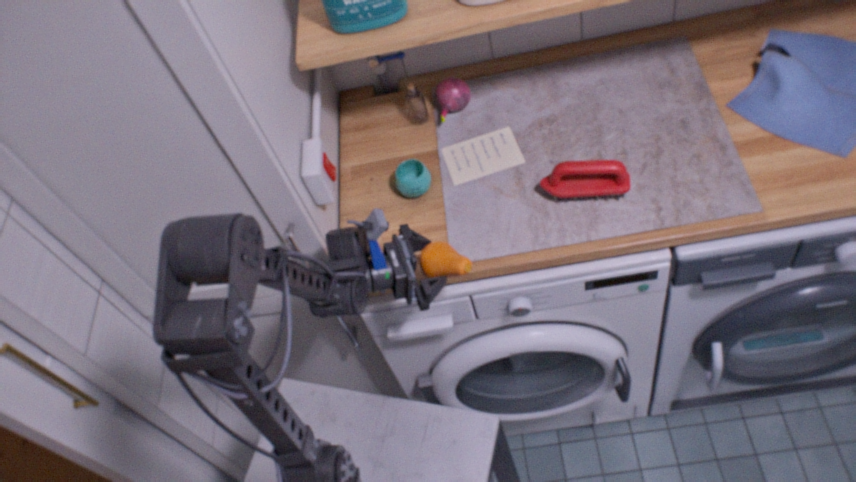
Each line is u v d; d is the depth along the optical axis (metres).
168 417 1.479
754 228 1.233
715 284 1.312
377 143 1.512
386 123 1.541
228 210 1.186
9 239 1.094
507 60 1.576
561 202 1.324
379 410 1.147
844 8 1.459
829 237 1.260
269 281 0.817
